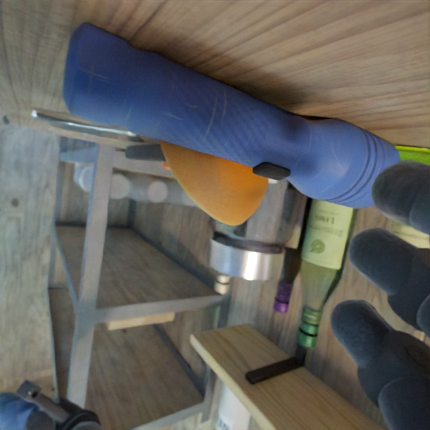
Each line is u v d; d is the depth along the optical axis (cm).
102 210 62.0
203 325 103.1
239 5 6.9
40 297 161.8
